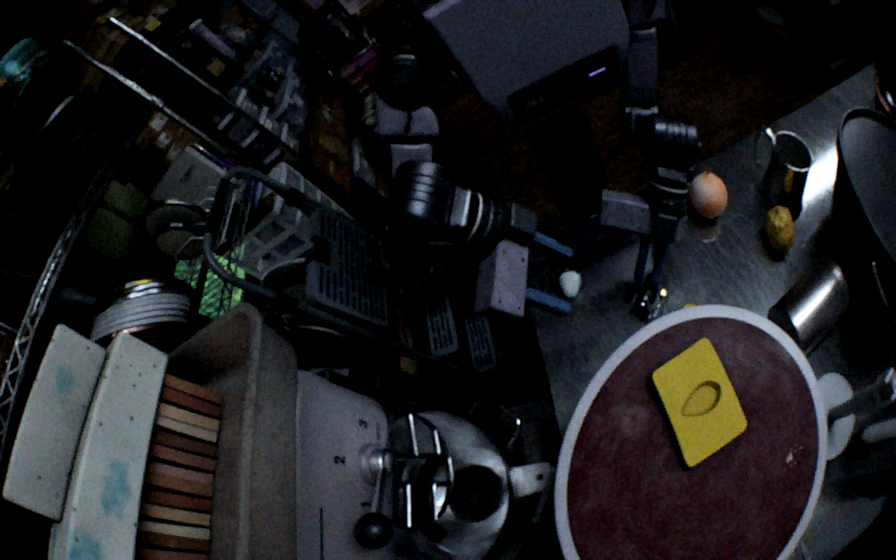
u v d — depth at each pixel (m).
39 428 0.176
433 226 0.363
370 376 1.304
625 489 0.262
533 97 0.455
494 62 0.414
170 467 0.238
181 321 0.747
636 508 0.244
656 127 0.298
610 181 1.431
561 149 0.739
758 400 0.183
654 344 0.302
